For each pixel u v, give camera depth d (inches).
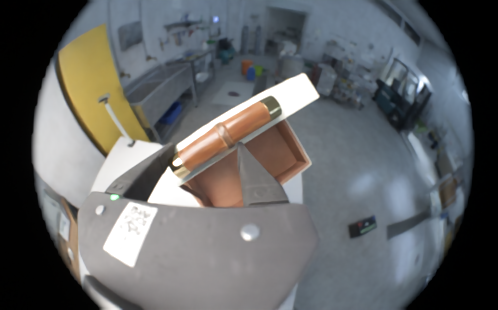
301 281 32.86
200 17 80.56
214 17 102.61
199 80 98.21
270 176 3.12
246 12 139.38
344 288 26.85
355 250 38.65
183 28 68.90
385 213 48.42
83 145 18.46
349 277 30.21
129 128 40.58
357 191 58.34
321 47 166.10
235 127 4.41
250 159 3.89
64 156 10.02
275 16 257.13
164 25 49.74
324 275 33.41
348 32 127.90
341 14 106.73
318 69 102.49
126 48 31.69
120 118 34.57
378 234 41.38
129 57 38.51
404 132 101.24
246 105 5.46
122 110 34.72
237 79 123.54
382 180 62.82
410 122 91.30
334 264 36.09
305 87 5.90
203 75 108.94
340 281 29.93
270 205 1.99
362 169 67.68
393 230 40.42
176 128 76.64
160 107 52.34
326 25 132.46
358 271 31.07
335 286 28.75
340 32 133.65
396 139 95.30
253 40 179.15
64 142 9.93
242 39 179.29
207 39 111.19
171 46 67.06
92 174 22.55
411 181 61.72
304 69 170.71
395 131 105.58
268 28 291.43
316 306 23.37
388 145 86.21
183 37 74.61
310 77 138.37
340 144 79.19
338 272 33.19
